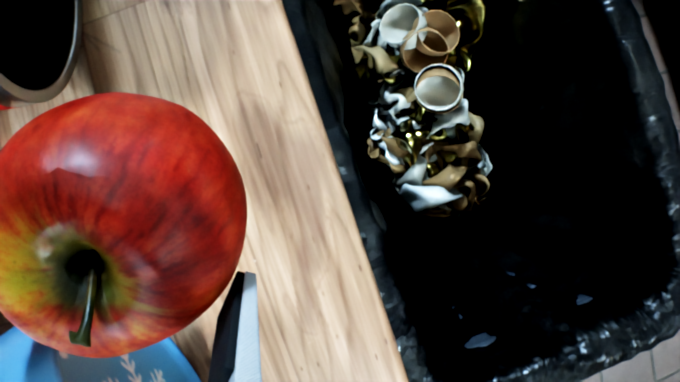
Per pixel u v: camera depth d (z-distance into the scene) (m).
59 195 0.091
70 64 0.192
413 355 0.307
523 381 0.309
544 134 0.424
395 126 0.466
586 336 0.316
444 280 0.566
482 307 0.431
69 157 0.092
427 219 0.911
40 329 0.098
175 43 0.208
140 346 0.110
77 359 0.140
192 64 0.209
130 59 0.207
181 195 0.099
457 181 0.453
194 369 0.210
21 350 0.131
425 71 0.426
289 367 0.213
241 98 0.210
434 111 0.434
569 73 0.386
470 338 0.393
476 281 0.468
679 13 1.155
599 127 0.353
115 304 0.102
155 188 0.096
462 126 0.474
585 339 0.316
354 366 0.214
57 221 0.092
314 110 0.213
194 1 0.209
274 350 0.212
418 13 0.422
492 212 0.600
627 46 0.311
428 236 0.683
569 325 0.335
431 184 0.462
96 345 0.104
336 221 0.213
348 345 0.214
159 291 0.101
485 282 0.444
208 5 0.209
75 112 0.101
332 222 0.213
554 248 0.510
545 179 0.458
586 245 0.409
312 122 0.212
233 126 0.210
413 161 0.455
